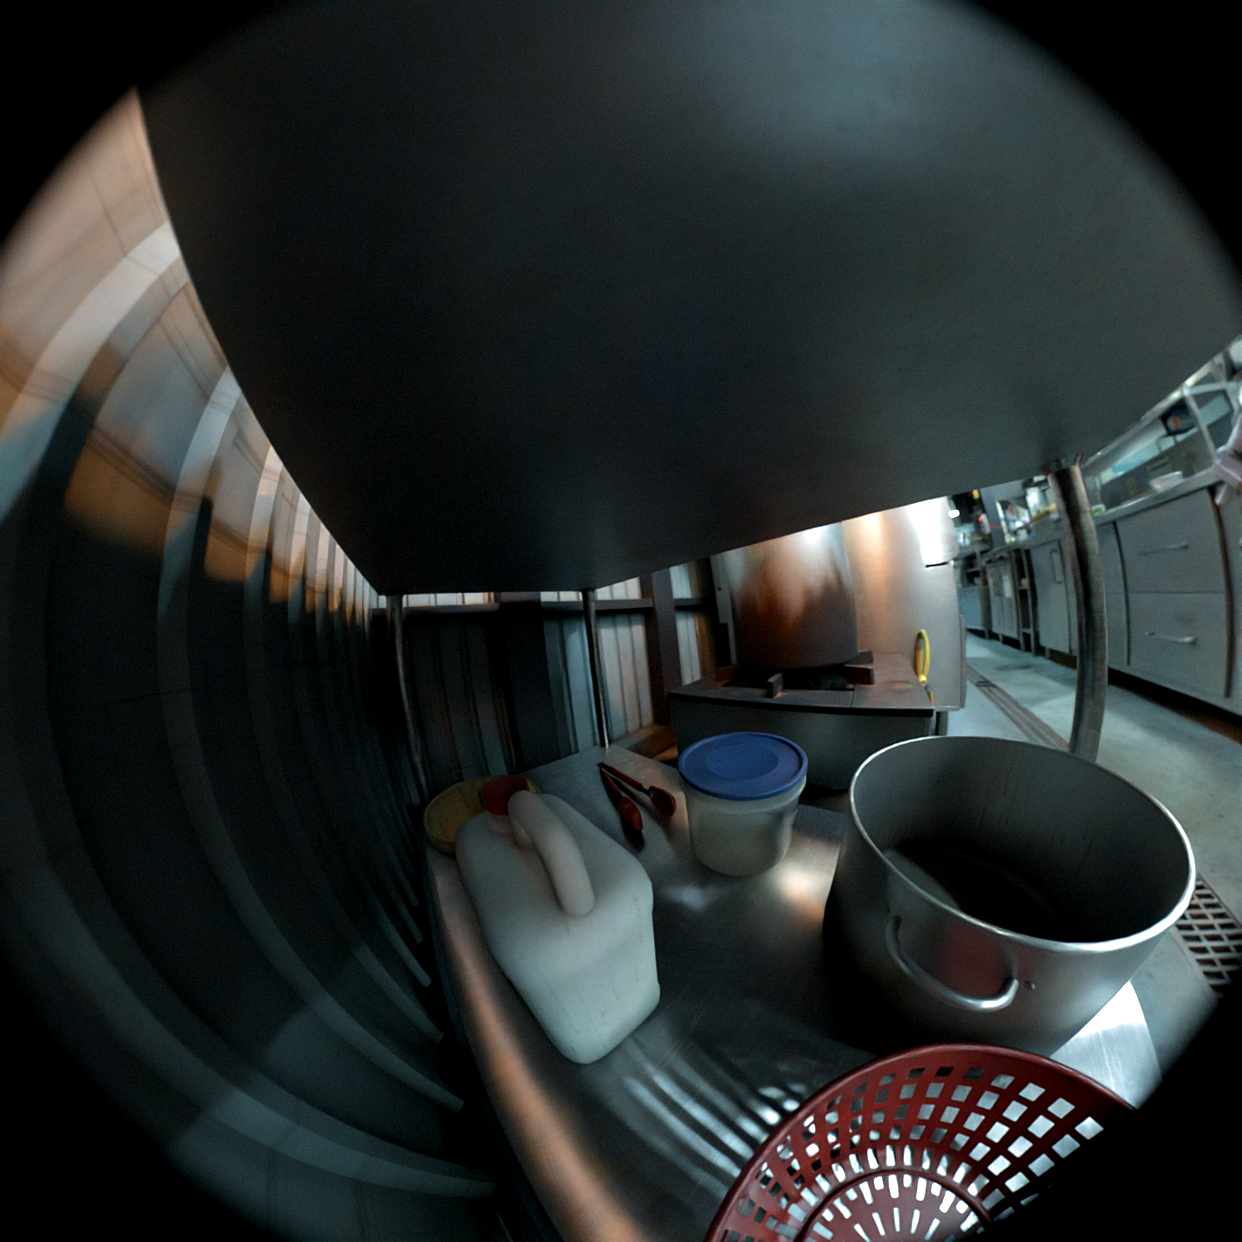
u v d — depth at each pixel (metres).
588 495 0.259
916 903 0.069
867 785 0.227
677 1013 0.111
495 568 0.485
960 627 0.556
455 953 0.169
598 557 0.507
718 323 0.083
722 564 1.349
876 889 0.103
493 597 0.867
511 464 0.186
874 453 0.171
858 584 0.852
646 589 1.282
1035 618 0.741
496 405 0.124
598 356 0.102
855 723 0.410
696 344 0.096
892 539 0.731
